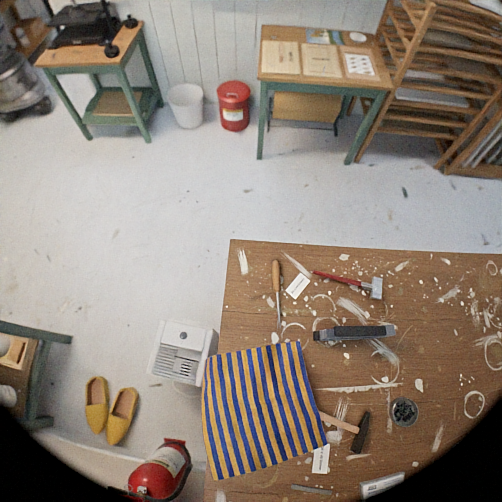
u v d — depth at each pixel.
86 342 1.472
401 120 1.894
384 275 0.807
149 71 2.101
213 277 1.677
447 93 1.544
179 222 1.861
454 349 0.696
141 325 1.531
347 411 0.631
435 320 0.739
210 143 2.216
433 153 2.192
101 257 1.730
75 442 1.122
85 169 2.080
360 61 1.581
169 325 1.167
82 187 1.997
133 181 2.026
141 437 1.247
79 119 2.033
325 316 0.750
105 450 1.124
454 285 0.788
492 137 1.777
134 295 1.615
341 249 0.849
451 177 2.072
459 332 0.718
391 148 2.209
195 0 1.688
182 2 1.702
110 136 2.252
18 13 2.808
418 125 1.874
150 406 1.324
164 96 2.394
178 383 1.386
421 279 0.800
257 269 0.816
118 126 2.309
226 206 1.926
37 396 1.162
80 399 1.320
